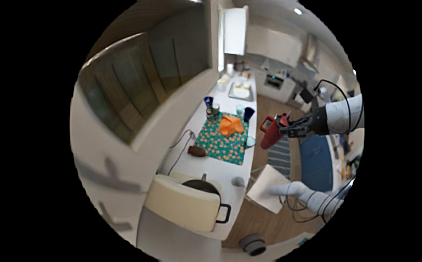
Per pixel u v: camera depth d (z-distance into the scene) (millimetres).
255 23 1092
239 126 717
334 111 53
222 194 417
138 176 66
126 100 204
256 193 484
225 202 381
